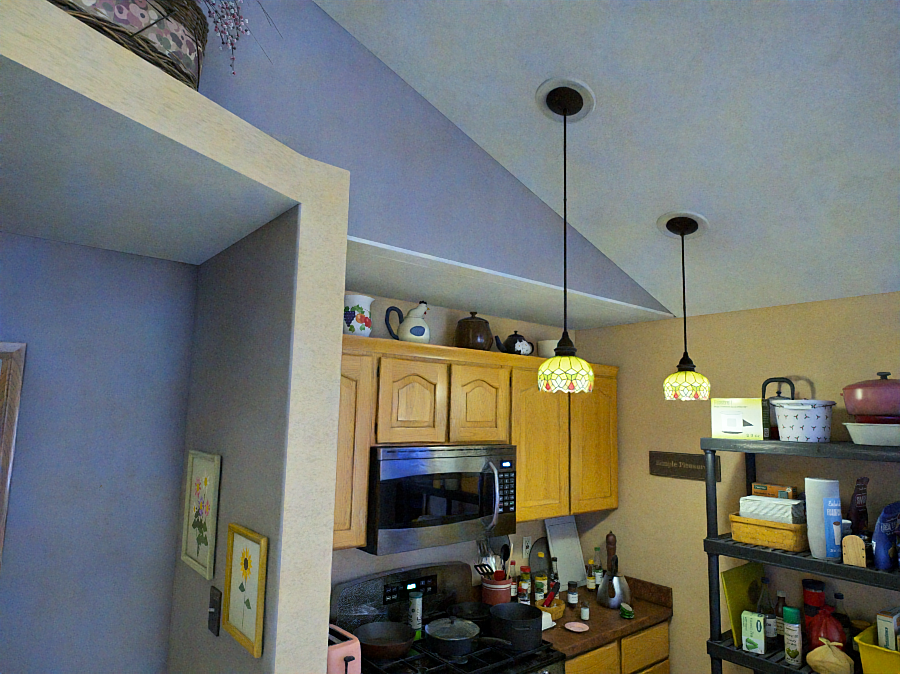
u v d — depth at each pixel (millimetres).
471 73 1911
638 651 2768
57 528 1851
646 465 3168
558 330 3543
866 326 2438
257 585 1428
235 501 1662
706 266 2580
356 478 2193
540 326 3438
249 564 1508
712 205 2190
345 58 1874
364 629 2379
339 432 2164
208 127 1253
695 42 1586
